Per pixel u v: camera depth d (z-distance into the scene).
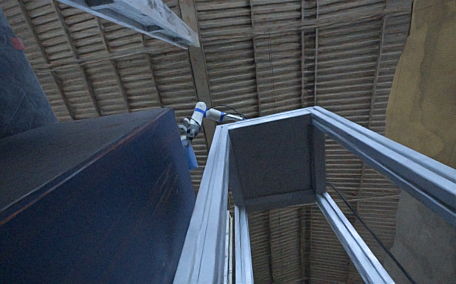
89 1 1.797
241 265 0.490
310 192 0.682
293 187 0.701
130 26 2.581
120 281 0.297
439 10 0.642
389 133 0.924
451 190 0.201
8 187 0.226
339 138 0.417
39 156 0.324
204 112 1.241
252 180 0.693
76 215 0.237
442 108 0.670
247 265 0.482
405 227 0.908
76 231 0.234
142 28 2.889
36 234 0.190
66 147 0.353
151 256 0.394
